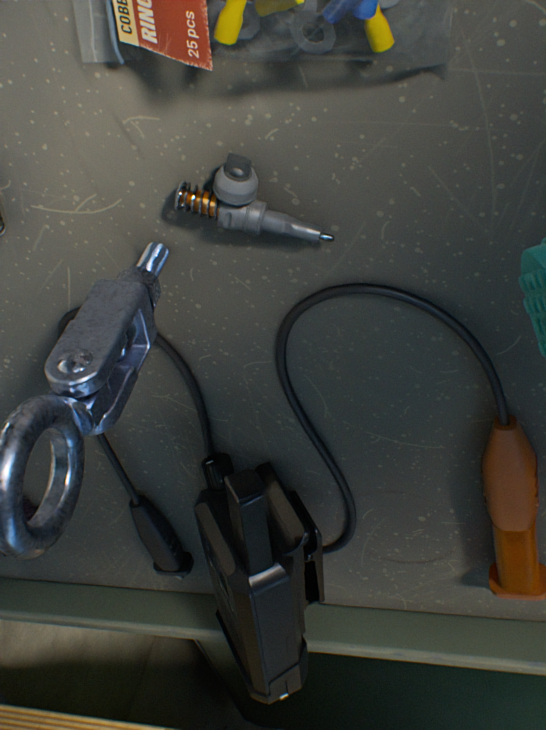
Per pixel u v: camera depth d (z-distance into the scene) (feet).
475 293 0.858
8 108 0.827
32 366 1.118
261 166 0.807
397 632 1.335
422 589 1.294
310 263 0.880
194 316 0.977
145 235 0.905
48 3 0.737
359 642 1.339
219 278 0.925
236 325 0.972
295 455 1.124
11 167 0.880
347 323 0.929
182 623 1.448
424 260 0.843
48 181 0.882
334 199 0.815
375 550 1.246
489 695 2.884
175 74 0.758
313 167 0.795
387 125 0.746
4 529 0.635
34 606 1.556
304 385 1.019
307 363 0.990
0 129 0.848
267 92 0.749
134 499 1.252
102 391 0.748
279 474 1.164
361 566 1.287
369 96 0.730
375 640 1.335
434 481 1.095
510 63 0.681
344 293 0.883
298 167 0.798
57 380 0.722
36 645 2.443
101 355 0.740
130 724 1.626
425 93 0.716
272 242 0.871
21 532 0.647
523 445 0.950
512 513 1.015
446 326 0.899
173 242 0.903
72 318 1.012
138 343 0.840
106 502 1.326
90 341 0.754
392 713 3.179
